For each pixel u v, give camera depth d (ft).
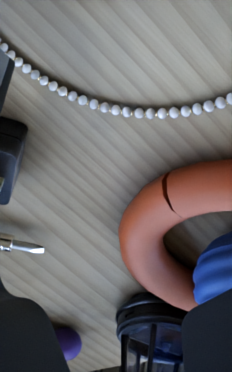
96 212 1.216
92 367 1.831
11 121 1.048
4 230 1.327
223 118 0.964
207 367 0.484
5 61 0.365
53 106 1.011
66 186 1.169
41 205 1.231
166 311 1.354
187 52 0.877
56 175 1.149
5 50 0.917
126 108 0.971
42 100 1.004
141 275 1.207
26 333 0.230
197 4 0.810
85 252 1.336
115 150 1.067
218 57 0.873
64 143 1.076
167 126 1.000
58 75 0.956
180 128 0.998
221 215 1.153
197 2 0.808
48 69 0.949
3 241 1.272
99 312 1.541
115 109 0.972
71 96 0.966
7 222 1.301
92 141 1.060
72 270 1.405
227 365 0.472
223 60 0.876
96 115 1.010
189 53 0.878
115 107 0.972
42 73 0.958
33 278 1.467
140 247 1.132
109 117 1.008
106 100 0.980
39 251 1.285
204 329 0.513
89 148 1.075
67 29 0.883
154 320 1.355
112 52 0.902
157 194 1.041
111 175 1.121
